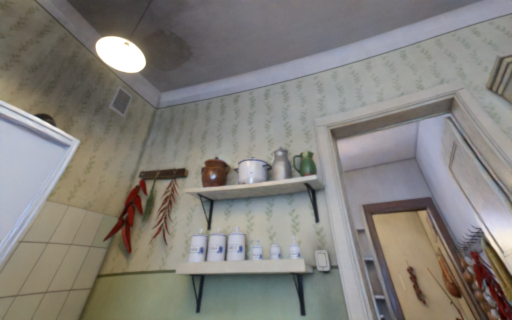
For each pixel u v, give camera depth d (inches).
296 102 76.27
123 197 69.58
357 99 68.58
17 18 59.00
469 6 72.55
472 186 61.67
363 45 81.47
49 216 52.64
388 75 70.01
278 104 78.31
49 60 63.41
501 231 56.14
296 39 80.69
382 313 111.62
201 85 96.10
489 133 48.37
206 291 47.75
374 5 72.44
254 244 50.38
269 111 77.52
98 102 73.69
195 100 93.51
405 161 150.70
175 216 61.26
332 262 43.76
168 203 60.84
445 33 71.64
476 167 53.30
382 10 73.58
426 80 63.58
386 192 142.25
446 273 156.84
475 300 106.66
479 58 61.38
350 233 45.78
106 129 72.81
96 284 56.93
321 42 81.56
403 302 183.97
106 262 59.37
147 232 60.69
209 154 72.95
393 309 110.53
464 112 53.73
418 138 128.25
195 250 49.73
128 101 85.49
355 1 71.58
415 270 191.66
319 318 39.96
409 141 133.88
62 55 67.49
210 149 74.26
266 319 42.10
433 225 131.00
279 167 55.79
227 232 54.07
